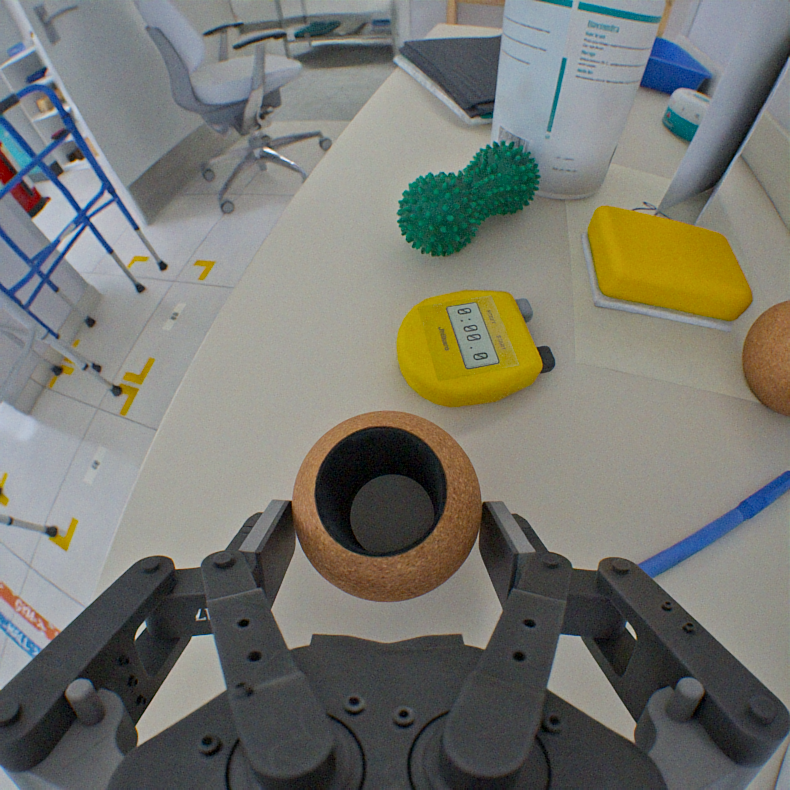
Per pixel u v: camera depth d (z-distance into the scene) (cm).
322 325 21.0
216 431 18.2
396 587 10.5
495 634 5.9
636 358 19.3
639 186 27.4
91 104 103.9
